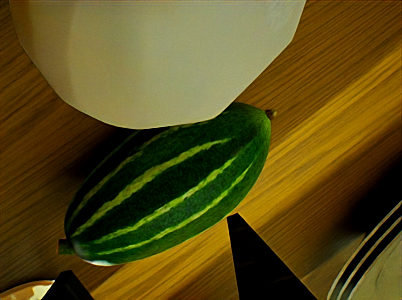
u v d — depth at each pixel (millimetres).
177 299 435
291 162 399
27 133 275
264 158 294
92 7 168
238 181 286
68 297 116
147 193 283
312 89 361
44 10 177
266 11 175
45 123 276
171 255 396
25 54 249
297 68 342
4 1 230
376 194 491
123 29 171
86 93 194
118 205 285
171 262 401
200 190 282
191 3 165
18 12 191
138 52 176
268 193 408
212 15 169
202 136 284
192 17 168
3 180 285
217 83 188
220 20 171
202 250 411
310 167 415
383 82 395
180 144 284
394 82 401
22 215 305
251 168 288
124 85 187
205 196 283
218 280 448
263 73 330
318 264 518
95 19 171
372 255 492
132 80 184
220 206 287
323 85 364
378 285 536
